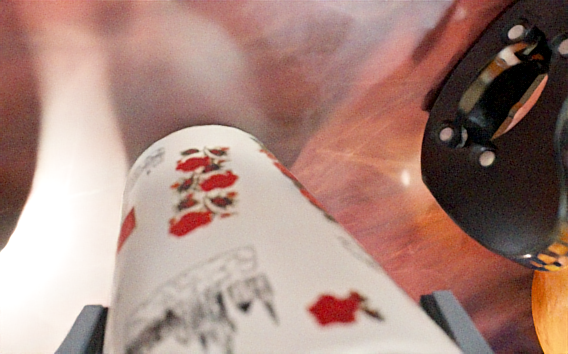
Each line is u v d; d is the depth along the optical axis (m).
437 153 0.099
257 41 0.087
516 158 0.085
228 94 0.091
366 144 0.109
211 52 0.085
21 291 0.101
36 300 0.104
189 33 0.082
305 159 0.106
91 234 0.099
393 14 0.093
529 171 0.082
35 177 0.088
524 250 0.078
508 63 0.098
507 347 0.194
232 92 0.091
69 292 0.105
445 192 0.095
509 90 0.103
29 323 0.107
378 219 0.125
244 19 0.084
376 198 0.120
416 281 0.147
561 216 0.076
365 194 0.118
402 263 0.139
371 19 0.092
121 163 0.092
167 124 0.090
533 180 0.081
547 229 0.077
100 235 0.100
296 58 0.091
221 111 0.093
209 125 0.093
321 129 0.103
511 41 0.096
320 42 0.091
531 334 0.195
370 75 0.099
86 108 0.084
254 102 0.094
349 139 0.107
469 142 0.102
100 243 0.101
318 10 0.087
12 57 0.075
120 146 0.090
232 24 0.084
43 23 0.074
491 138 0.102
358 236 0.126
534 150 0.083
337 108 0.101
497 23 0.098
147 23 0.079
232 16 0.083
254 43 0.087
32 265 0.098
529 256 0.078
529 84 0.099
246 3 0.082
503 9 0.101
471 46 0.103
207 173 0.071
